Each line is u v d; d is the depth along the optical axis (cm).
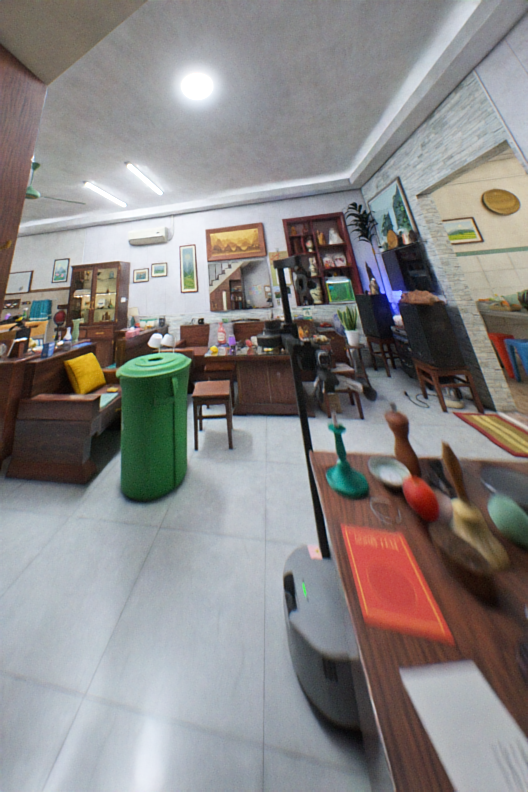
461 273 257.8
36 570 118.1
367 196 417.1
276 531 128.3
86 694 79.9
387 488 60.6
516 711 28.8
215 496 152.9
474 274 364.3
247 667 83.0
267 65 207.4
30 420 192.7
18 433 192.6
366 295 350.6
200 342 399.0
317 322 389.7
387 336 329.9
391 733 28.0
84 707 77.3
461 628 35.8
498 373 228.0
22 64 96.7
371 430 207.8
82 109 240.2
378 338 331.1
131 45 182.6
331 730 70.2
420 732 27.9
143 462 158.4
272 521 133.9
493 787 24.6
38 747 71.0
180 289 454.2
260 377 260.2
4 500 162.2
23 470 182.3
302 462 176.5
